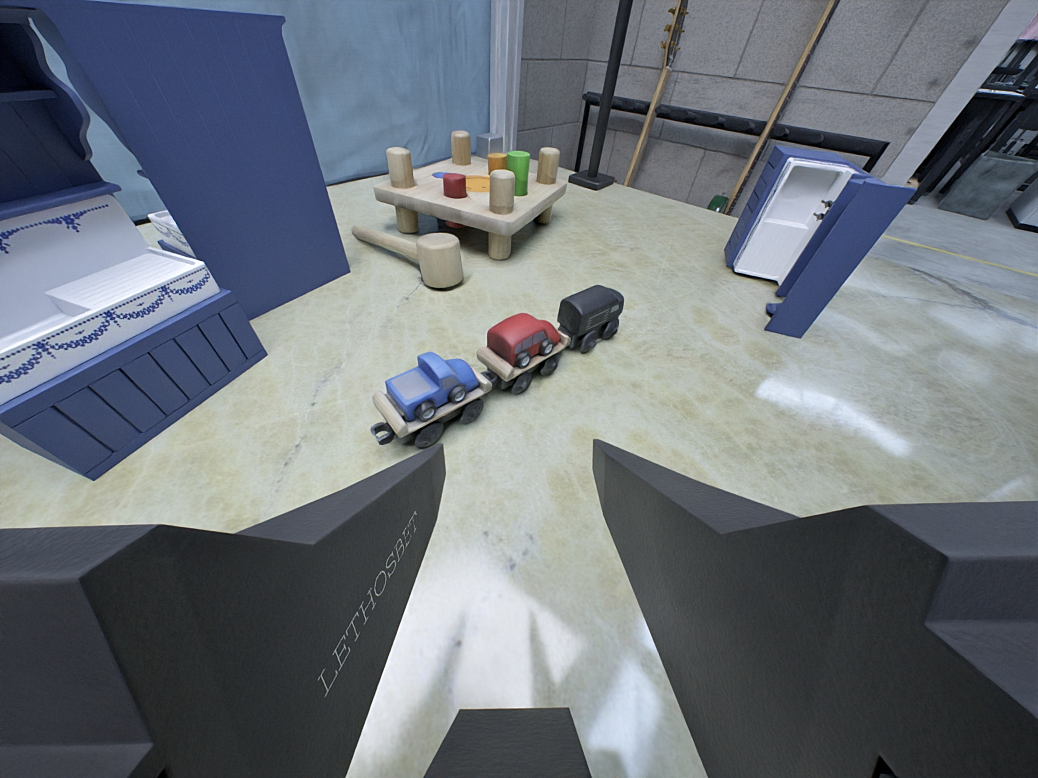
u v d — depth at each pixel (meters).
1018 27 0.867
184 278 0.206
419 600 0.161
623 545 0.082
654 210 0.550
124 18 0.182
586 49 1.452
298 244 0.303
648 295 0.366
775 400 0.268
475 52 0.612
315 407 0.235
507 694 0.140
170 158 0.217
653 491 0.066
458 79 0.619
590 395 0.259
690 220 0.529
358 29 0.473
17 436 0.172
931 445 0.246
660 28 1.291
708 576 0.052
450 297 0.340
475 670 0.145
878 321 0.358
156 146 0.210
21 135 0.171
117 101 0.191
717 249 0.460
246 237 0.268
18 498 0.182
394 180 0.389
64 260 0.192
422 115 0.592
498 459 0.216
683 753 0.132
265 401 0.236
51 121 0.178
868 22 1.004
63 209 0.186
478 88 0.649
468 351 0.285
